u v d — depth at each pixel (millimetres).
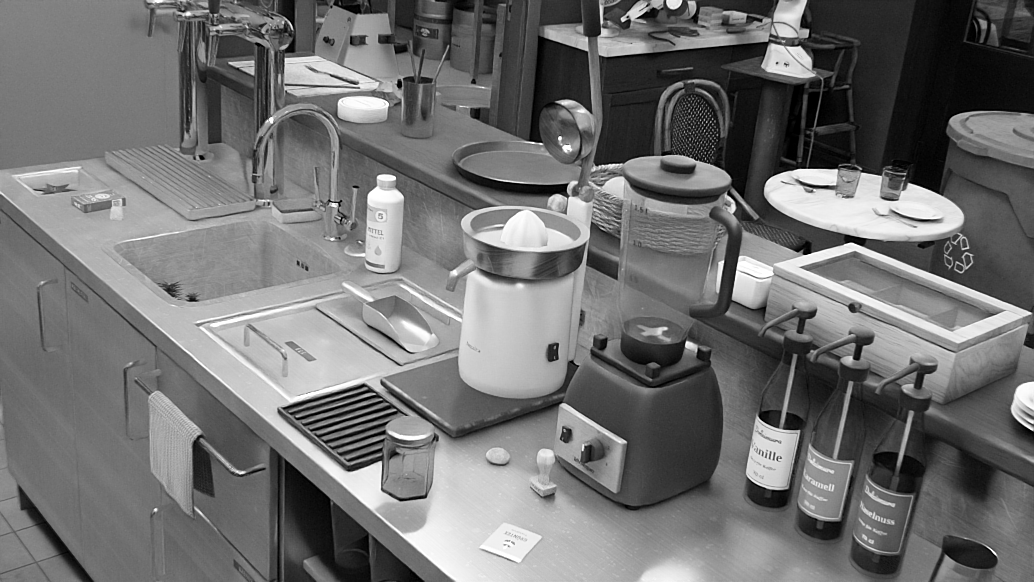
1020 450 1467
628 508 1667
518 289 1825
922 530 1664
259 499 1888
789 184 3723
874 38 6082
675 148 4073
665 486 1665
